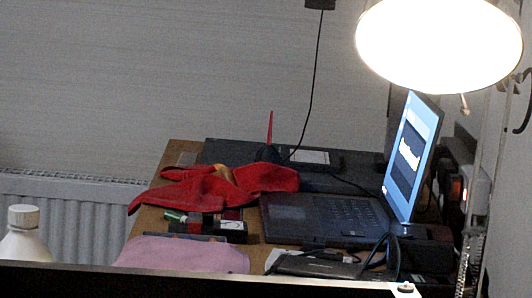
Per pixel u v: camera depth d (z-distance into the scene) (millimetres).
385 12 1284
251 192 2359
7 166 3081
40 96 3053
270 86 3049
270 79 3046
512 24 1250
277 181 2401
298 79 3046
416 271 1931
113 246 3012
